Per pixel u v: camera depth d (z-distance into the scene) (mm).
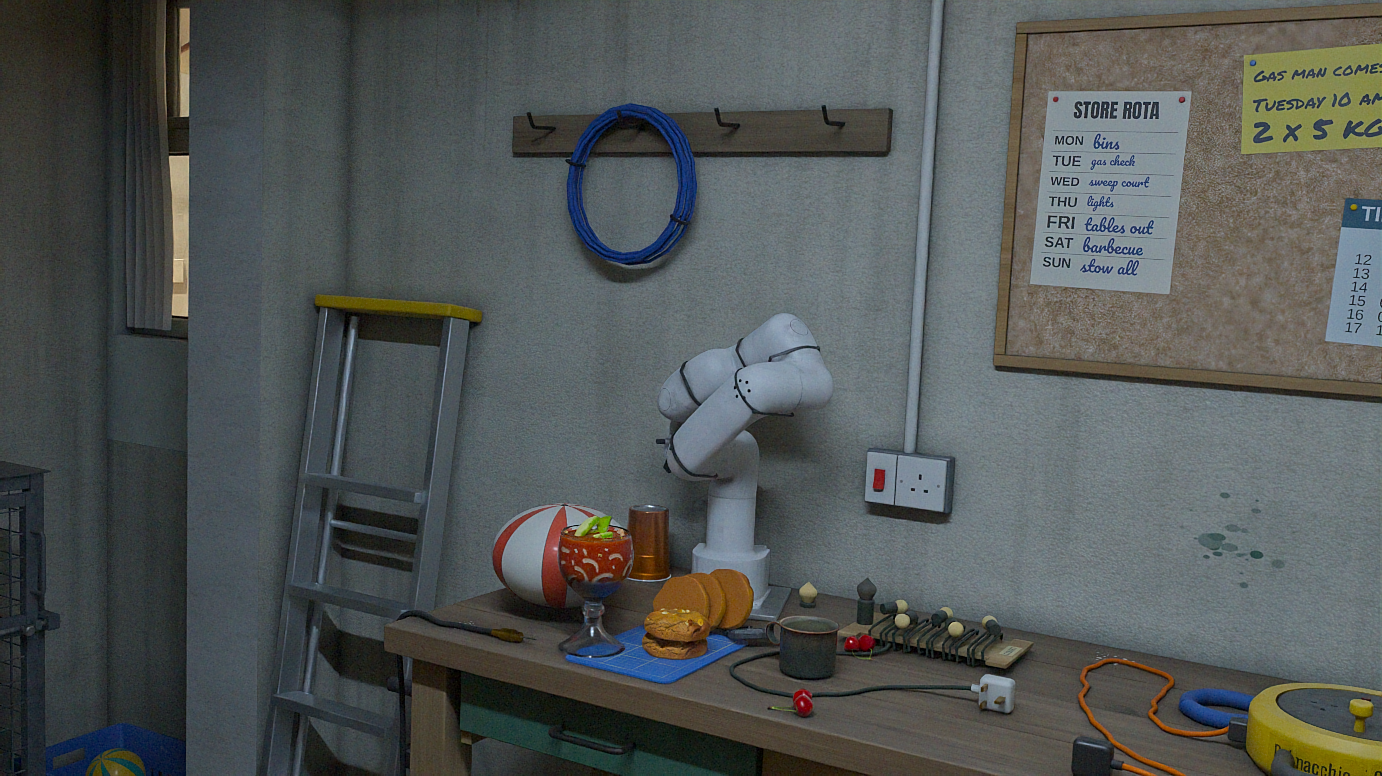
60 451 3298
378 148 2722
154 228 3277
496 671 1847
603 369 2468
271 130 2585
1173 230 1918
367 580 2821
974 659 1911
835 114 2170
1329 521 1847
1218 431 1915
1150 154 1928
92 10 3264
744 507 2124
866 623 1995
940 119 2099
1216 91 1876
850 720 1630
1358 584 1834
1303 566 1868
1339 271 1810
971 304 2093
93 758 3283
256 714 2691
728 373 2073
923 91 2110
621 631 1972
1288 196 1837
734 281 2311
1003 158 2051
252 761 2707
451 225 2635
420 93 2653
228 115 2614
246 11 2568
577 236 2478
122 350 3352
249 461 2650
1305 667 1876
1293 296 1842
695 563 2142
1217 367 1900
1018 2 2022
